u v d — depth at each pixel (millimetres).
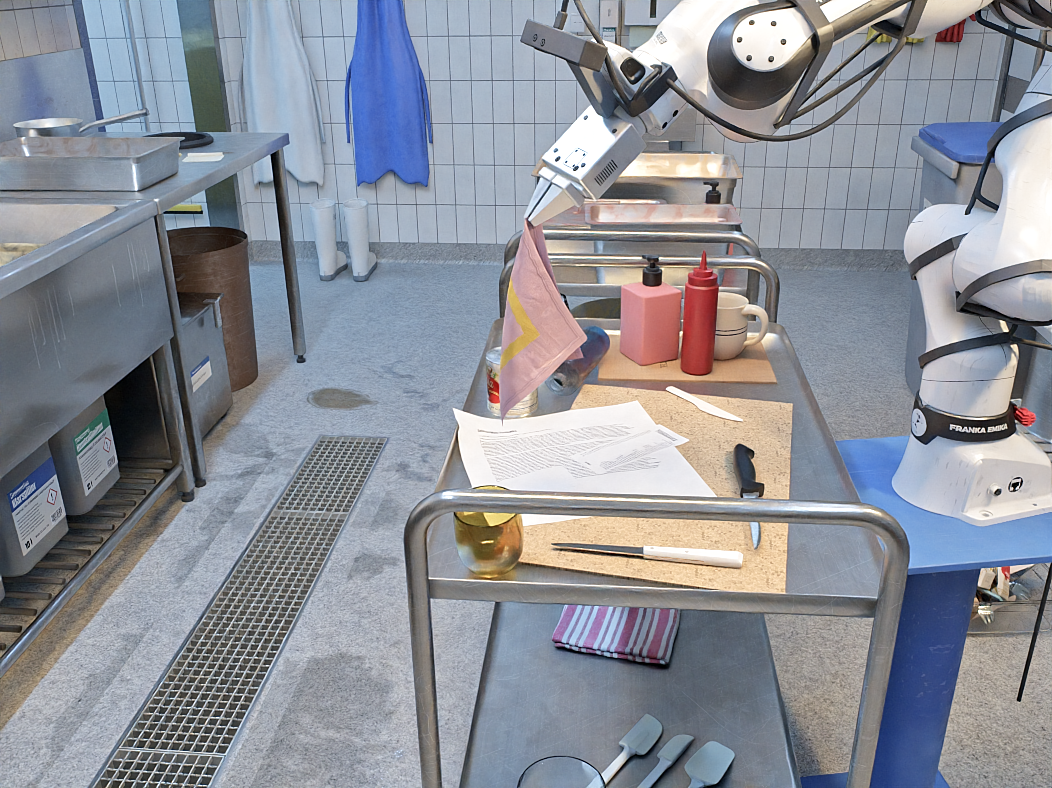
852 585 1092
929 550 1217
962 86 4554
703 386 1603
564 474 1324
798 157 4760
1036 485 1302
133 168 2643
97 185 2675
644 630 1903
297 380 3741
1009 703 2082
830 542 1172
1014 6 1121
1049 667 2186
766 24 975
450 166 4949
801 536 1185
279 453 3186
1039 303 1111
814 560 1138
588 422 1470
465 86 4779
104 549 2435
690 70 1080
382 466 3095
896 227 4851
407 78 4724
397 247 5155
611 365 1680
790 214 4877
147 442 2999
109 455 2683
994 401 1238
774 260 4982
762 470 1330
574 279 2148
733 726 1680
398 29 4641
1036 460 1286
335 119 4908
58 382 2166
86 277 2267
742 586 1085
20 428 2034
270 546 2690
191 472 2892
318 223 4777
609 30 4537
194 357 3140
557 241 2218
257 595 2473
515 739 1658
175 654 2264
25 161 2652
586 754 1625
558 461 1360
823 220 4875
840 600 1033
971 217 1207
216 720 2076
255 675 2198
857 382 3657
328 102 4877
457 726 2040
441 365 3862
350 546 2673
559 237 1971
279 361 3922
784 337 1769
